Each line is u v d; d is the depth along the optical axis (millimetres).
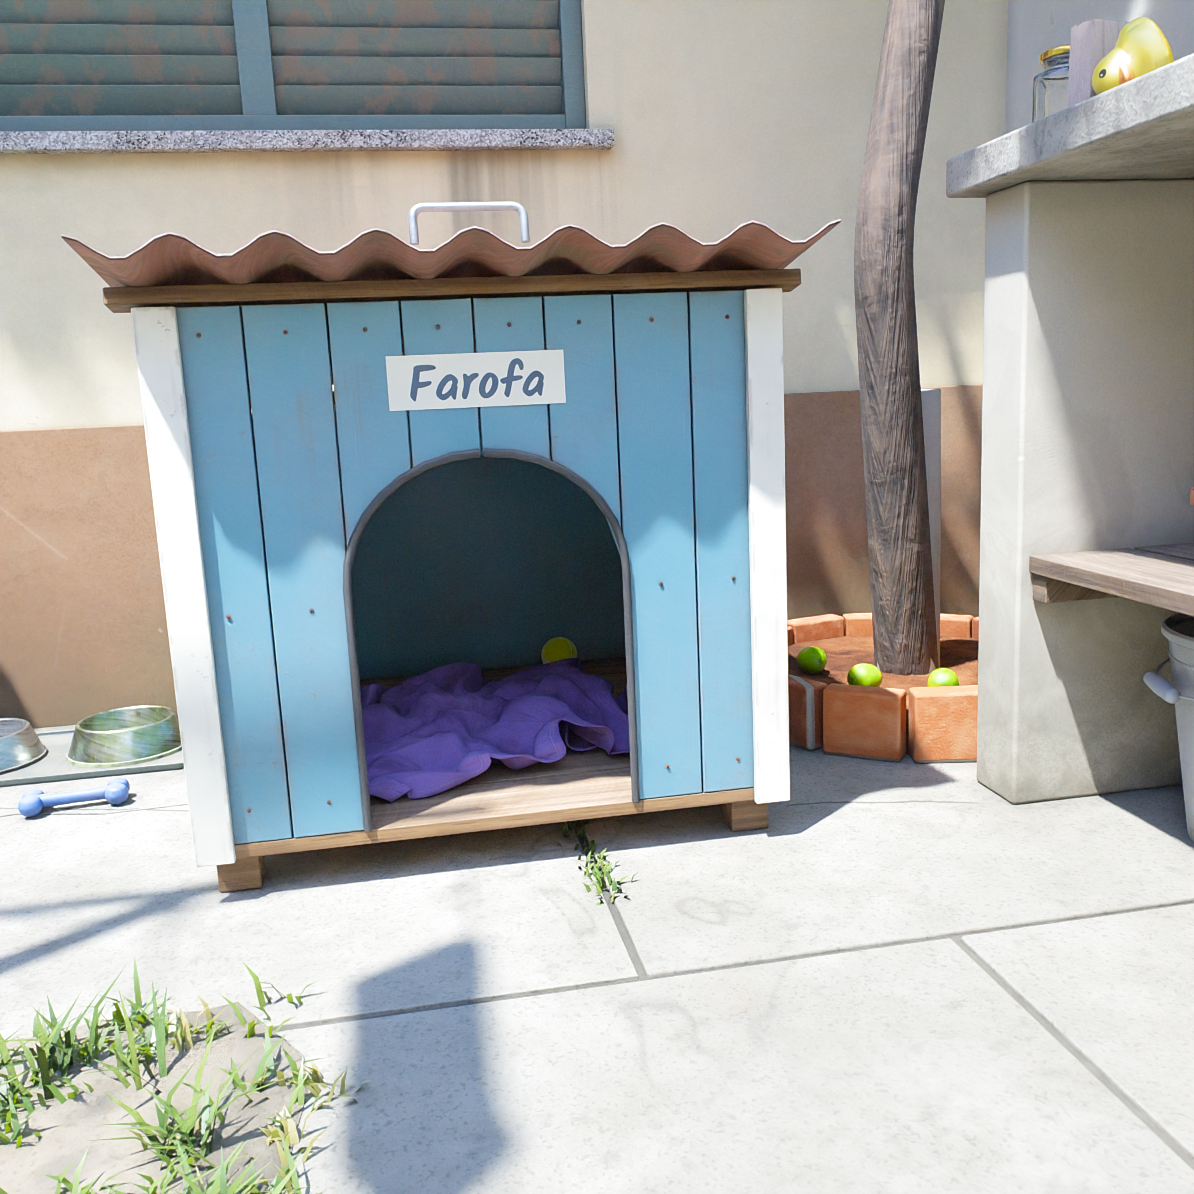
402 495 2001
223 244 2012
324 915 1269
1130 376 1420
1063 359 1399
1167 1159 816
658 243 1240
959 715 1654
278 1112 916
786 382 2246
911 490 1782
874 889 1269
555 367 1275
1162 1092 891
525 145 2046
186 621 1237
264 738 1287
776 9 2121
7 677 2057
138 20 1983
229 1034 1033
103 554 2052
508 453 1277
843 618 2217
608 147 2090
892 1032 990
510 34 2087
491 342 1259
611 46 2077
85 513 2035
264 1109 920
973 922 1182
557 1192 811
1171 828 1398
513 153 2077
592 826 1490
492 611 2066
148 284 1185
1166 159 1260
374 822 1352
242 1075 969
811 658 1916
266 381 1222
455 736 1521
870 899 1245
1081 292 1389
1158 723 1514
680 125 2124
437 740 1506
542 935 1199
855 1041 980
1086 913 1194
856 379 2272
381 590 2023
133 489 2043
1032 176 1330
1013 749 1483
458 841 1463
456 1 2059
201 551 1231
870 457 1787
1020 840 1383
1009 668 1476
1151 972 1068
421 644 2053
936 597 1900
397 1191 820
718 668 1374
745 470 1338
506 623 2075
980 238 2270
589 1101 914
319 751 1301
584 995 1074
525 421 1281
